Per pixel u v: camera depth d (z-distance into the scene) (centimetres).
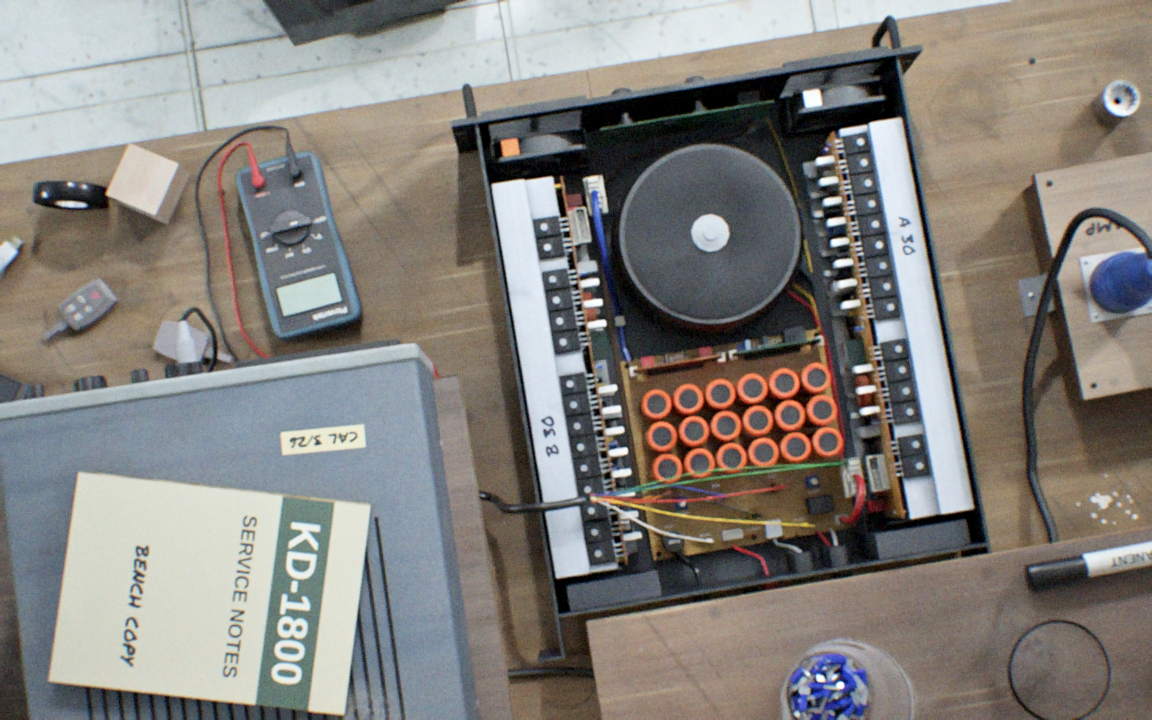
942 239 200.1
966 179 200.7
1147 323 191.3
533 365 186.2
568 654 196.1
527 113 187.0
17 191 200.9
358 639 133.8
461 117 201.5
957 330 199.2
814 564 196.0
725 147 189.7
